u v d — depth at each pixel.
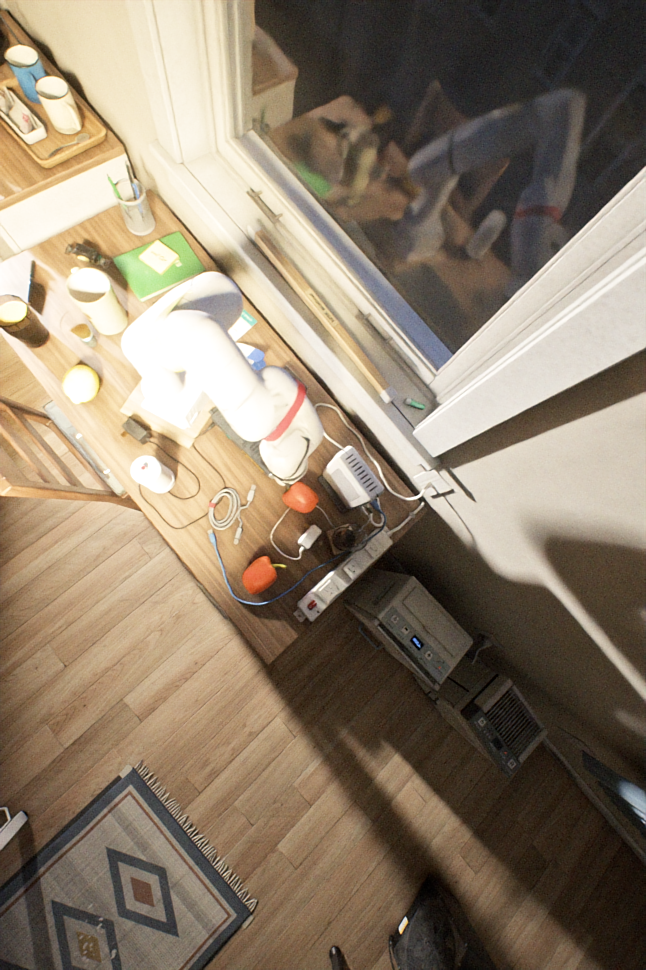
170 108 0.705
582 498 0.548
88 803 1.312
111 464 0.844
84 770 1.331
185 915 1.294
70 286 0.796
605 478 0.493
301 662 1.535
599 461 0.484
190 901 1.305
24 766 1.301
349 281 0.765
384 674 1.584
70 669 1.385
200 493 0.867
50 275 0.905
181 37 0.621
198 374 0.444
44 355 0.865
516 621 1.025
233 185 0.824
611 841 1.613
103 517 1.509
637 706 0.810
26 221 0.946
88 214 1.042
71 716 1.356
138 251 0.946
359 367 0.779
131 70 0.734
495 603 1.058
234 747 1.431
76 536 1.477
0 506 1.449
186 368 0.445
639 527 0.501
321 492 0.919
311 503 0.841
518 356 0.459
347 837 1.438
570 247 0.426
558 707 1.208
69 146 0.922
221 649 1.491
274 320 0.982
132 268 0.934
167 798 1.359
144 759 1.371
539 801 1.593
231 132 0.765
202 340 0.414
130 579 1.482
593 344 0.380
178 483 0.863
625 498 0.489
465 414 0.607
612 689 0.849
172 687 1.434
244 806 1.398
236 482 0.887
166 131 0.754
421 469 0.883
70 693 1.370
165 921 1.280
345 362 0.786
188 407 0.816
